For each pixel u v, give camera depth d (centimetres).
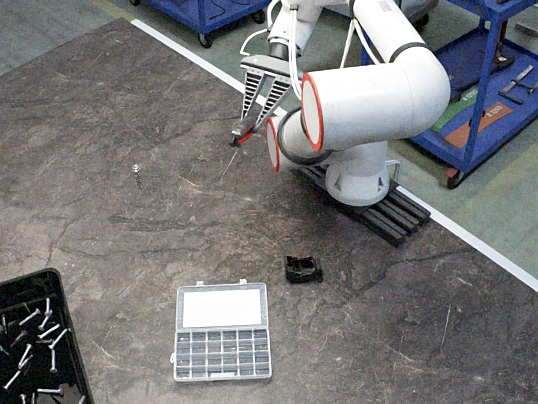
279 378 122.0
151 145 169.6
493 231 243.0
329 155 131.5
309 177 156.5
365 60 258.2
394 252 143.5
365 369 123.0
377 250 143.9
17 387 118.8
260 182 159.3
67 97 185.8
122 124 176.0
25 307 132.9
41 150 169.2
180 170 162.7
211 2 339.0
